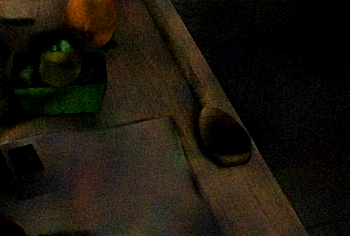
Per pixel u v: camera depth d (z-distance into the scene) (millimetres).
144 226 764
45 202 789
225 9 2395
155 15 1061
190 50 1021
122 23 1074
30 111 896
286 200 797
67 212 778
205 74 977
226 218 775
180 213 778
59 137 871
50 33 1051
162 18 1052
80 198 794
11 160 810
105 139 869
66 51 831
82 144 862
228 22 2420
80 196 796
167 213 778
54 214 775
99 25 967
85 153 850
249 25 2522
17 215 773
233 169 834
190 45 1031
